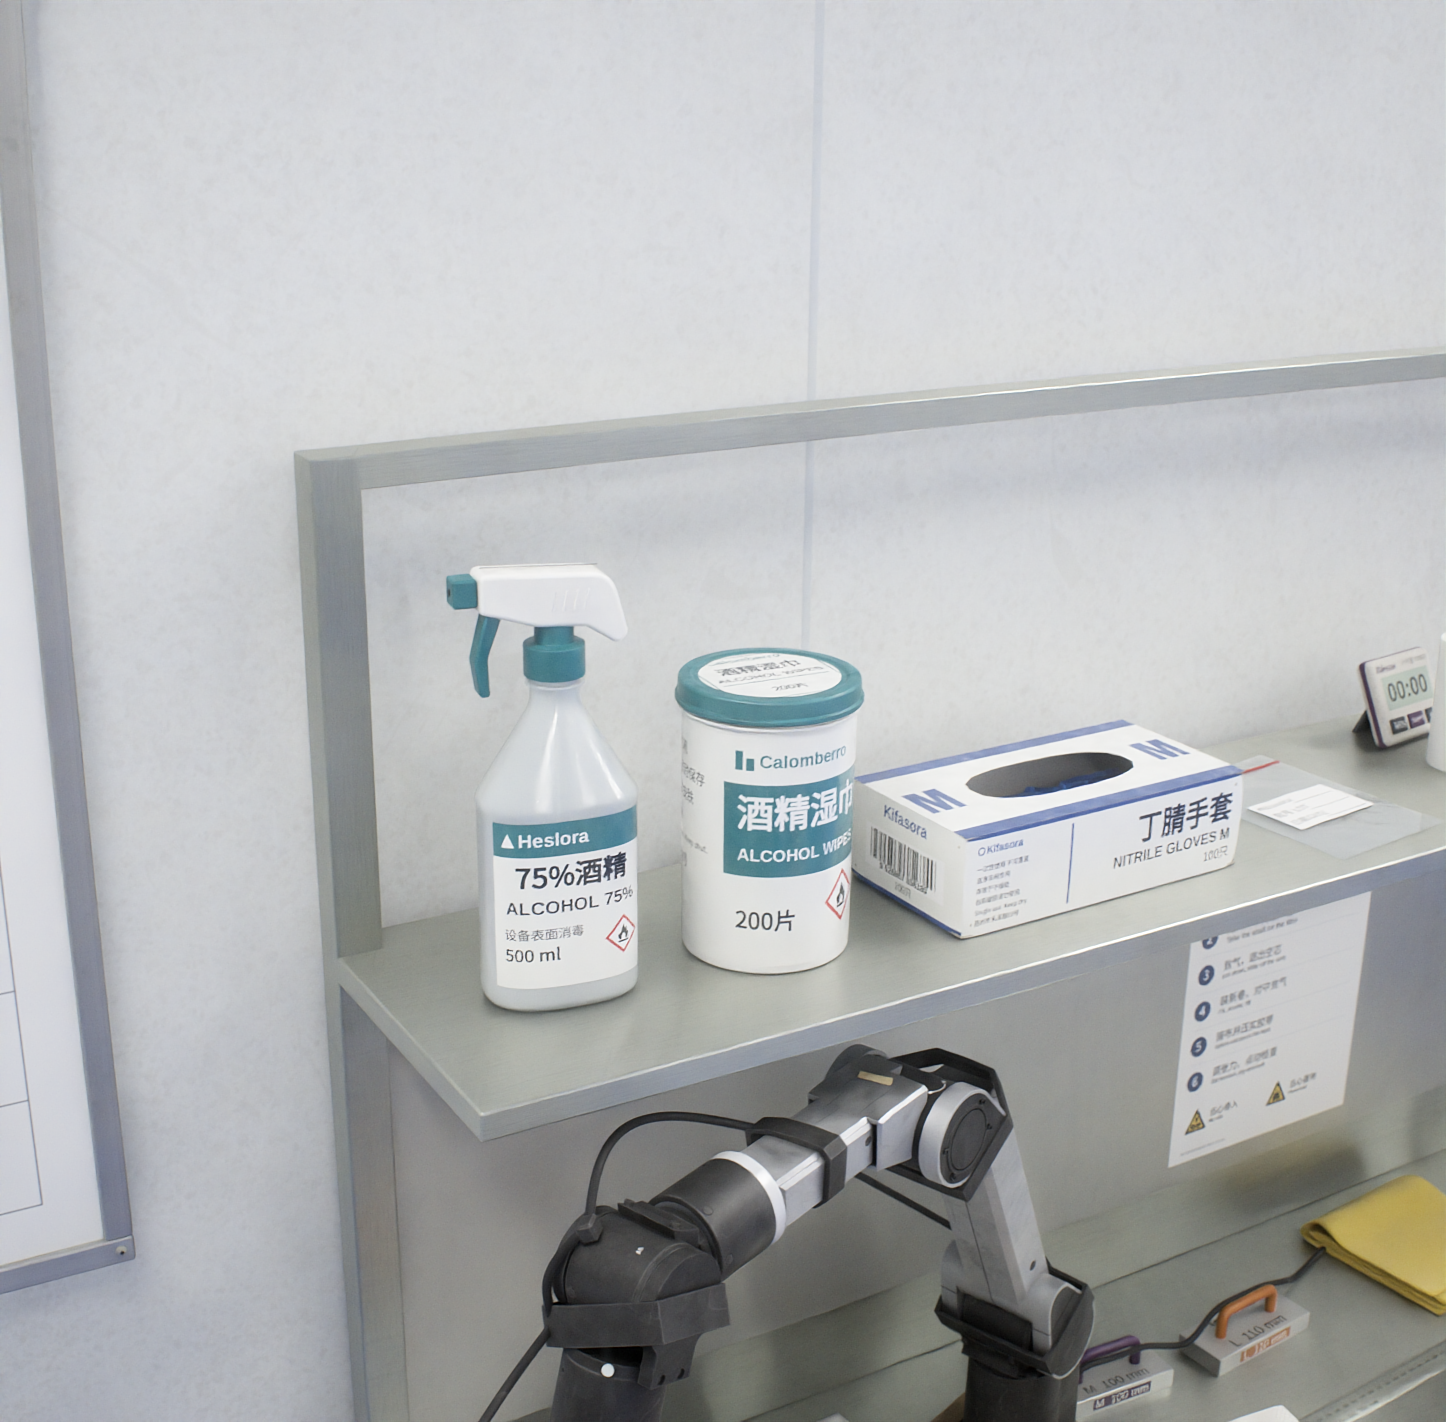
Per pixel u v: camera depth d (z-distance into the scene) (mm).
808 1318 1521
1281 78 1471
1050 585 1493
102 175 1068
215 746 1194
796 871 1174
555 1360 1398
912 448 1394
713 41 1230
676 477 1304
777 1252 1477
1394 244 1579
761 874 1172
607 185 1222
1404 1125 1849
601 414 1264
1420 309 1615
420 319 1185
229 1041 1254
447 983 1178
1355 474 1629
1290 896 1316
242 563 1171
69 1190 1214
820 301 1322
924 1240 1553
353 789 1182
